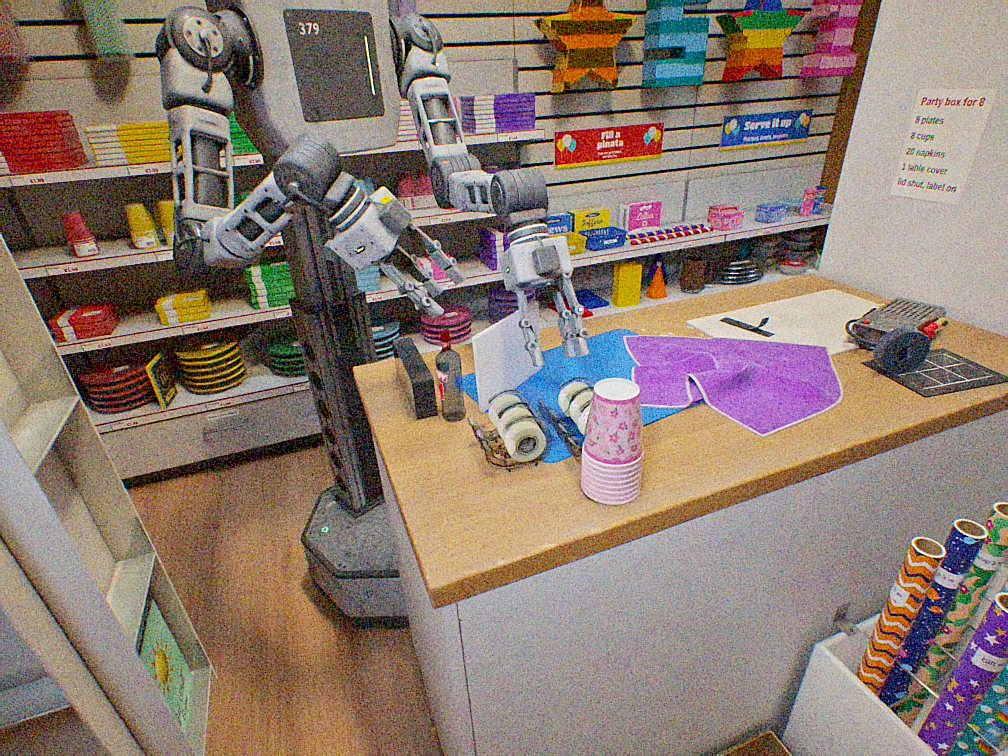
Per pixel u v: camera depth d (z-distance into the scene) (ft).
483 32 7.567
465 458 2.654
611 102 8.662
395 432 2.883
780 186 10.619
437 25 7.329
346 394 4.892
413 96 3.711
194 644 2.684
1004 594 2.451
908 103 3.826
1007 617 2.379
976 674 2.564
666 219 9.994
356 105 3.467
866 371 3.206
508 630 2.264
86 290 7.185
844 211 4.437
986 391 2.954
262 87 3.155
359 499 5.414
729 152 9.861
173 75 2.810
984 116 3.437
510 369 3.117
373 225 2.442
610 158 9.049
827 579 3.128
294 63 3.164
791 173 10.579
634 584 2.450
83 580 1.788
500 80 7.919
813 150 10.531
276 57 3.116
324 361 4.630
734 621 2.942
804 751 3.593
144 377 6.957
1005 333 3.588
